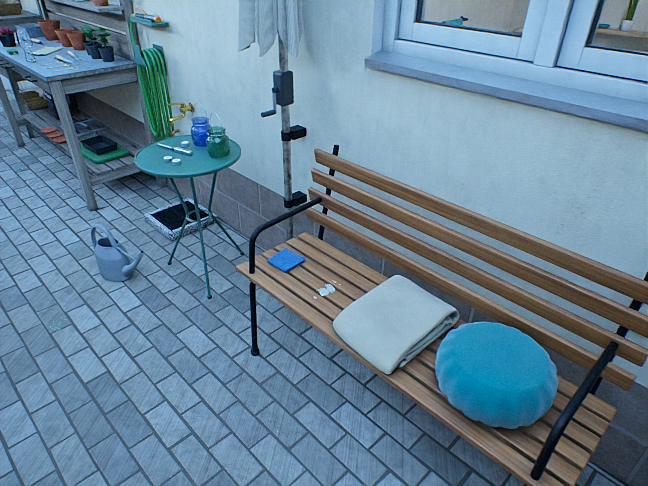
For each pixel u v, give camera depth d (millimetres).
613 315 1288
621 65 1221
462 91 1492
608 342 1307
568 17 1270
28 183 3514
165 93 2966
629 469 1580
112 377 1987
